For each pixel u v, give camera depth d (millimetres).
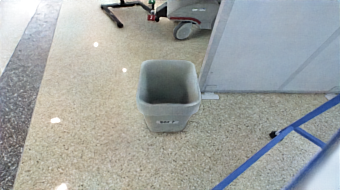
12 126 1030
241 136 1028
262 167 902
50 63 1474
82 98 1204
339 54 978
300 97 1275
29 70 1400
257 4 728
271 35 863
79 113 1112
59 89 1259
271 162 922
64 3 2478
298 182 182
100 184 821
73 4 2461
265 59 1005
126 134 1015
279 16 777
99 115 1105
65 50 1622
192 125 1073
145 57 1580
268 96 1272
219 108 1177
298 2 724
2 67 1417
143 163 898
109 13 2094
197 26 2074
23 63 1463
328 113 1174
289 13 765
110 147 954
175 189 816
